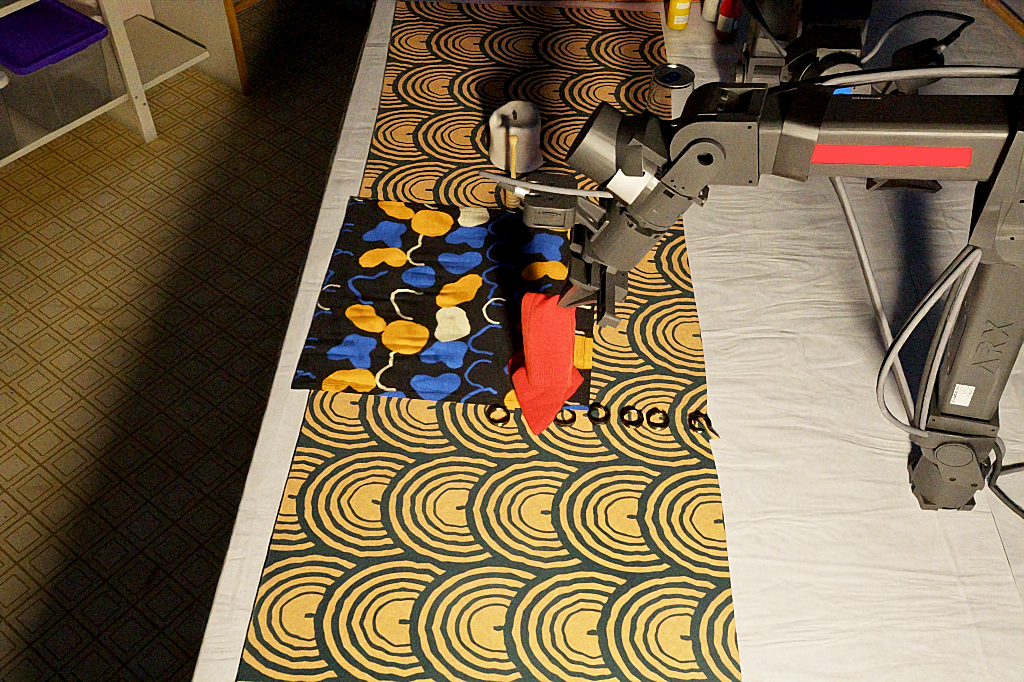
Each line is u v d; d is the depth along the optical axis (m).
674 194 0.817
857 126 0.724
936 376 0.928
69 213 2.405
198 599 1.713
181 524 1.815
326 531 0.958
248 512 0.976
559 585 0.924
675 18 1.604
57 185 2.478
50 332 2.135
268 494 0.991
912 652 0.889
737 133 0.752
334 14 3.079
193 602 1.709
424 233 1.258
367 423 1.050
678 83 1.230
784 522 0.980
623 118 0.813
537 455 1.026
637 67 1.538
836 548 0.961
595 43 1.584
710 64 1.555
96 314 2.175
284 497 0.984
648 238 0.860
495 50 1.563
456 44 1.573
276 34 2.991
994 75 0.736
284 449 1.029
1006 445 1.052
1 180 2.487
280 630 0.887
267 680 0.856
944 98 0.726
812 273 1.230
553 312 0.975
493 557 0.943
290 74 2.843
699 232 1.278
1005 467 1.032
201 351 2.107
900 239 1.275
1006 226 0.721
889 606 0.920
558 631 0.892
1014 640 0.899
